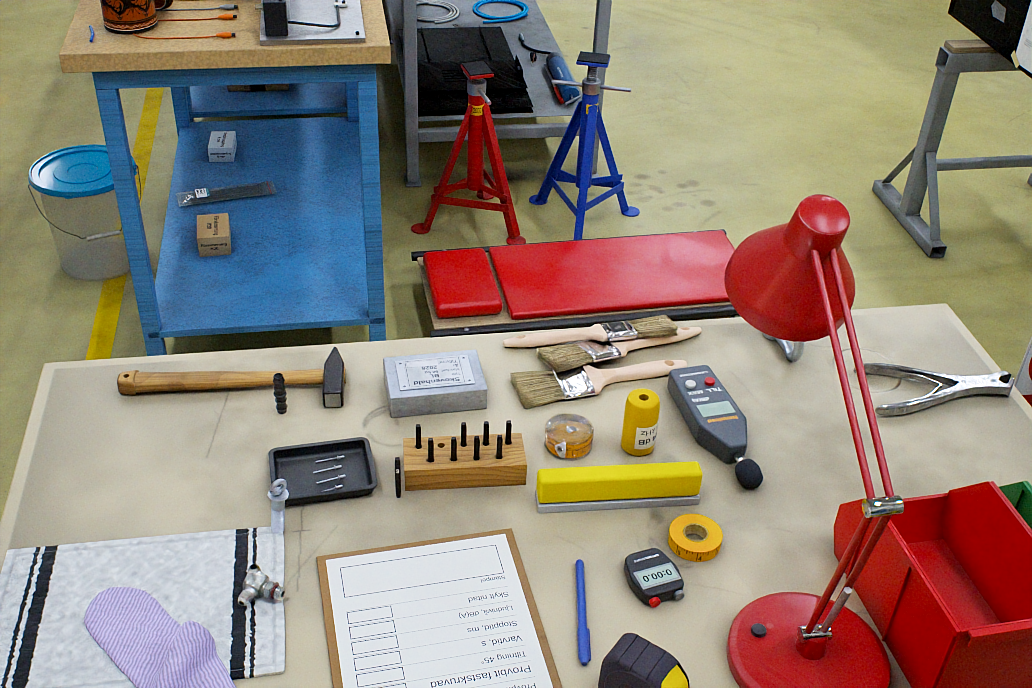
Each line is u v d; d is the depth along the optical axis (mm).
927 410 1562
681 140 4001
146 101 4088
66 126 3907
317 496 1361
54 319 3004
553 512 1376
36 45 4457
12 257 3236
